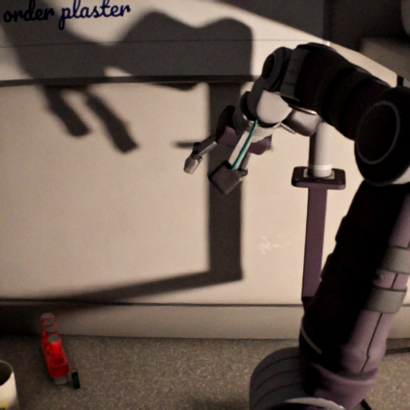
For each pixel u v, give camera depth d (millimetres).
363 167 311
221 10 675
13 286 855
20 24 691
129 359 815
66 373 751
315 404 329
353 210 323
